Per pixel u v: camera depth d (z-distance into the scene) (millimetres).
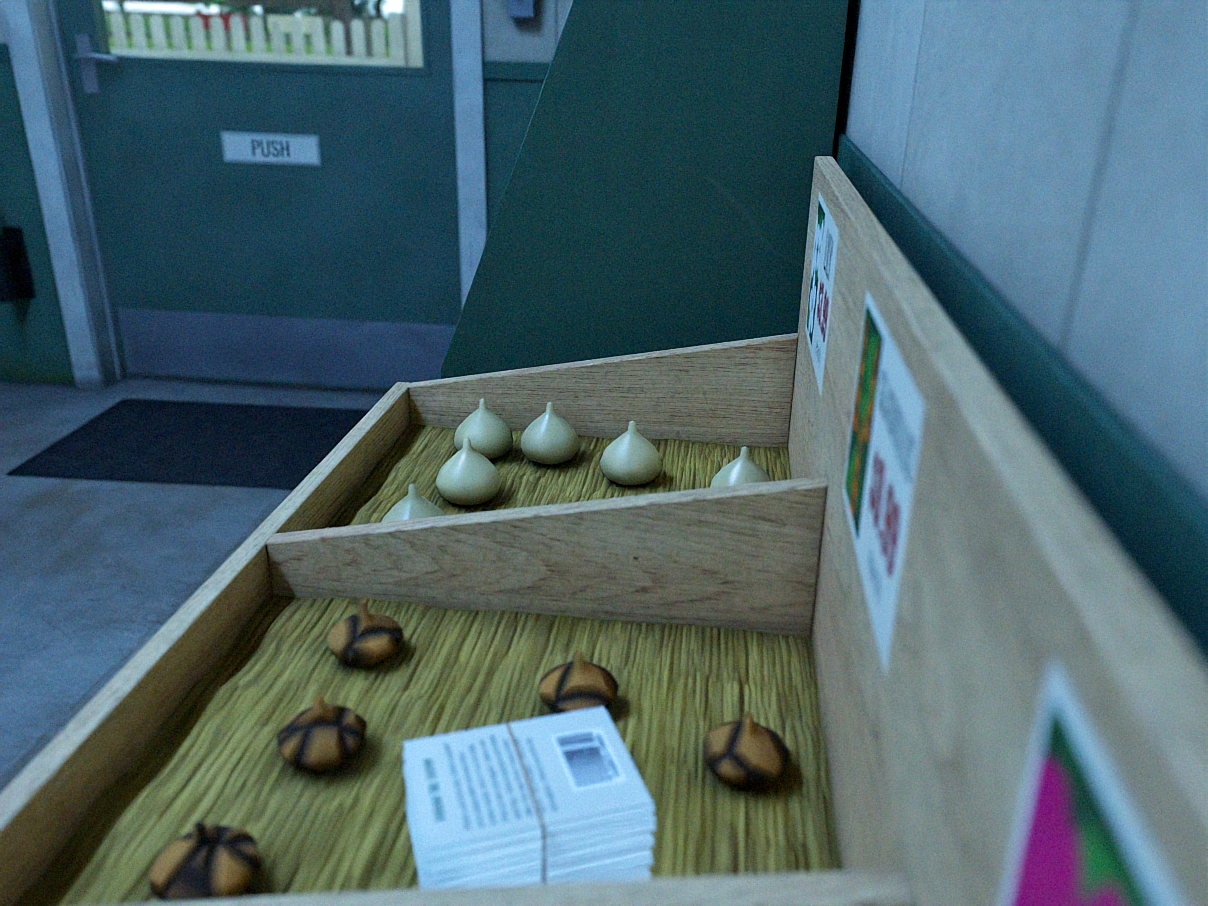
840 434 684
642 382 1125
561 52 1128
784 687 724
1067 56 400
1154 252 307
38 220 3224
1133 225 324
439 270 3244
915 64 729
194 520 2539
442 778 542
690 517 759
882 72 886
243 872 537
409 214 3188
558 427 1064
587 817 523
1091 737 224
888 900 390
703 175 1159
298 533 818
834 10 1081
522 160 1176
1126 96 338
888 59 857
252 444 2980
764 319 1212
